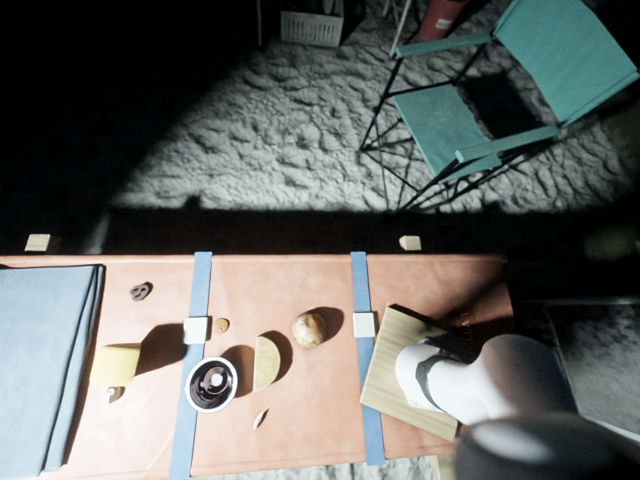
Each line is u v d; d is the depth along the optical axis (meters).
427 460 1.083
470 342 0.735
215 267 0.725
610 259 1.358
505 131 1.719
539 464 0.120
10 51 1.517
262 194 1.392
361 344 0.704
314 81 1.686
